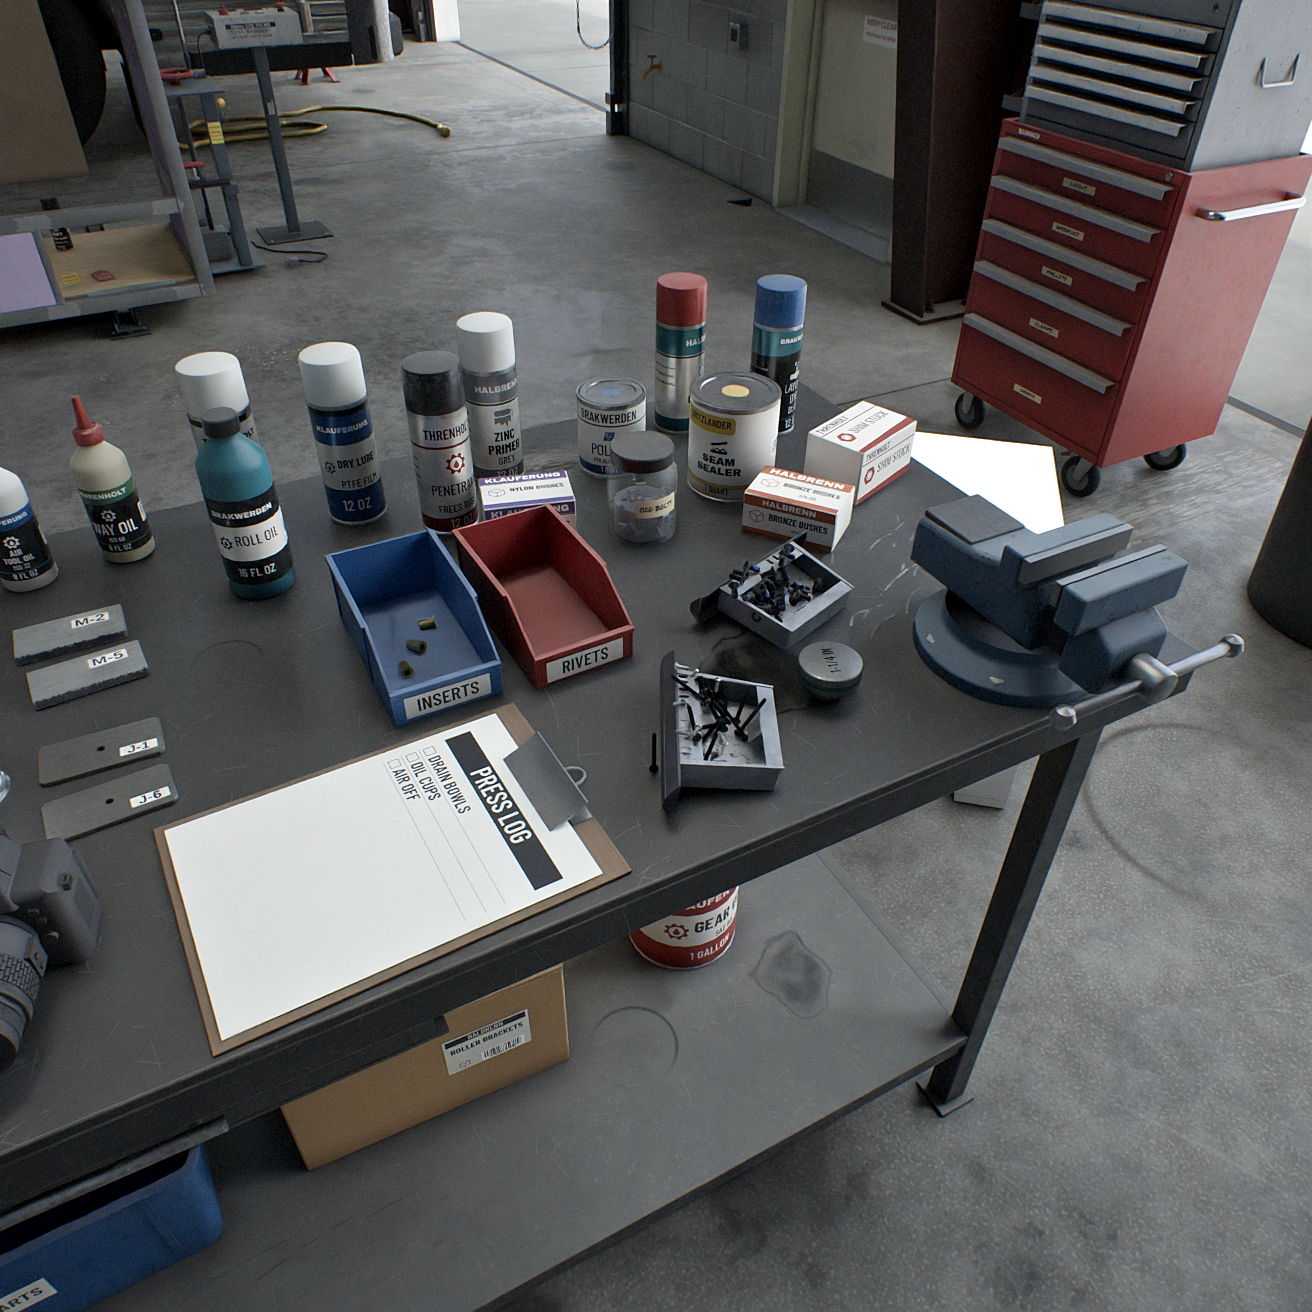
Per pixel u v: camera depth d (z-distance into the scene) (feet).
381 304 13.736
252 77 25.459
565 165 19.377
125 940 2.490
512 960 2.548
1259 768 7.193
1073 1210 4.870
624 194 17.935
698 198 17.815
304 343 12.690
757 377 4.099
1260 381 12.268
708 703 3.024
